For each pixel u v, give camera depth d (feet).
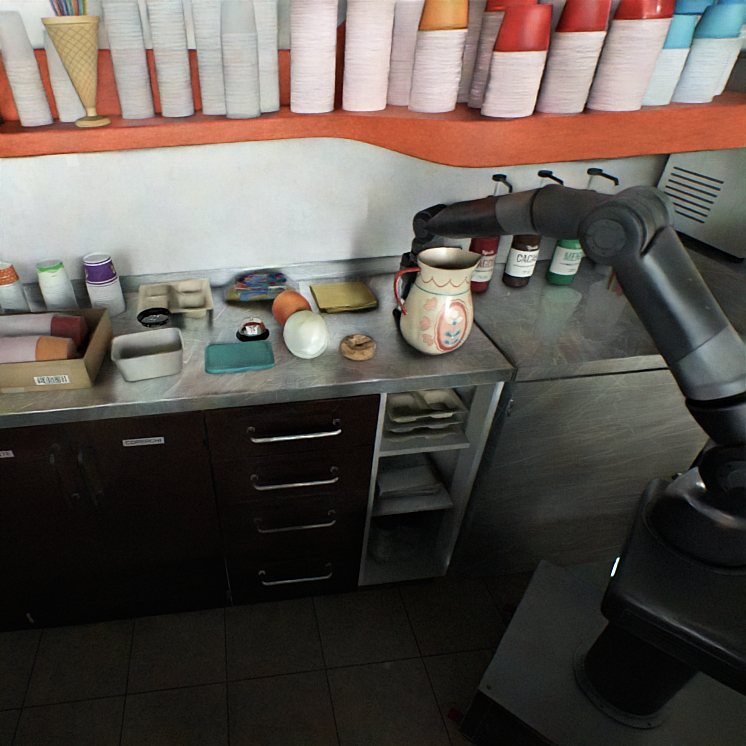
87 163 4.160
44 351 3.466
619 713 3.672
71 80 3.322
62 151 3.403
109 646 5.211
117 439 3.617
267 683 4.872
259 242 4.720
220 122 3.445
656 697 3.448
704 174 4.102
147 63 3.669
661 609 2.581
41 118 3.803
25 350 3.459
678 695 3.785
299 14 3.264
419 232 3.645
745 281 3.790
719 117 3.291
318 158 4.332
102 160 4.159
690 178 4.227
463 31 3.175
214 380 3.603
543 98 3.253
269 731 4.544
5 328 3.720
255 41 3.787
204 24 3.692
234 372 3.663
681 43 3.149
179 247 4.666
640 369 3.740
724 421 2.457
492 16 3.209
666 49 3.180
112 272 4.283
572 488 4.520
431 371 3.603
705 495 2.659
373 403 3.675
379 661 5.008
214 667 5.008
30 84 3.668
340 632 5.250
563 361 3.650
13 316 3.821
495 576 5.710
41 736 4.570
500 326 4.080
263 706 4.710
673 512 2.821
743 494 2.505
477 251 4.363
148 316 4.092
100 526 4.175
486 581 5.664
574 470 4.372
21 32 3.605
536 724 3.662
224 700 4.763
